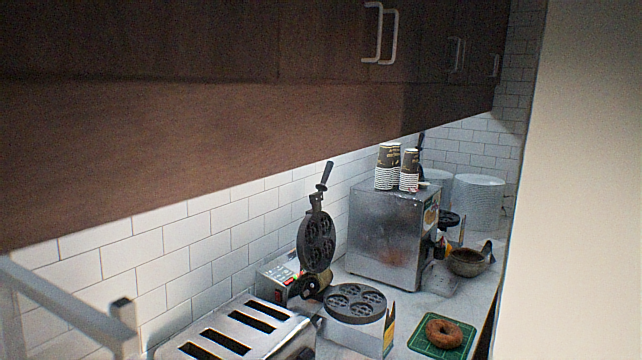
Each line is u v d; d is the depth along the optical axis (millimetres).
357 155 1832
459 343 1231
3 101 322
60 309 414
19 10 301
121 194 423
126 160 422
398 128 1102
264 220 1306
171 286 1014
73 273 794
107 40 361
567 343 658
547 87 607
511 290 689
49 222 366
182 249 1025
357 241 1623
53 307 423
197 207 1047
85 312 402
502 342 714
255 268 1303
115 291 880
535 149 631
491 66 2046
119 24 368
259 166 612
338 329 1295
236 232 1195
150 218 928
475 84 1876
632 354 612
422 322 1361
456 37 1276
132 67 385
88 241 810
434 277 1637
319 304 1385
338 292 1253
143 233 919
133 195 435
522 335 693
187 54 437
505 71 2357
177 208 991
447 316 1407
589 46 571
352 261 1653
